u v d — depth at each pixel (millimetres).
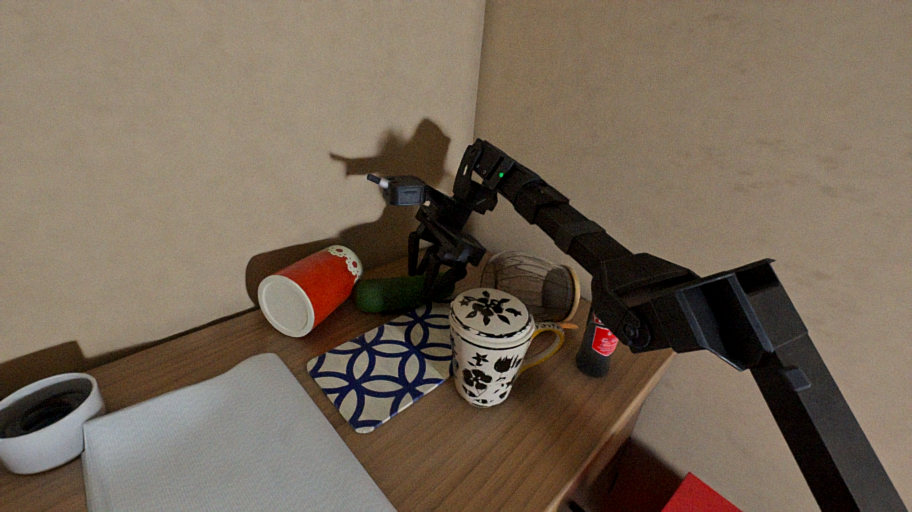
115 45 354
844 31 358
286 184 512
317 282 475
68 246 382
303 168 520
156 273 444
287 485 319
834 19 361
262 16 425
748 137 429
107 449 329
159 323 465
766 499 510
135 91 375
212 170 446
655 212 521
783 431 232
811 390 227
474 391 397
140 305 444
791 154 406
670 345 260
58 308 394
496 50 639
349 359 456
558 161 608
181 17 379
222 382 405
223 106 430
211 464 332
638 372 475
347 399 405
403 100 590
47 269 378
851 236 389
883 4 338
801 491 478
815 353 242
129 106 376
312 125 507
